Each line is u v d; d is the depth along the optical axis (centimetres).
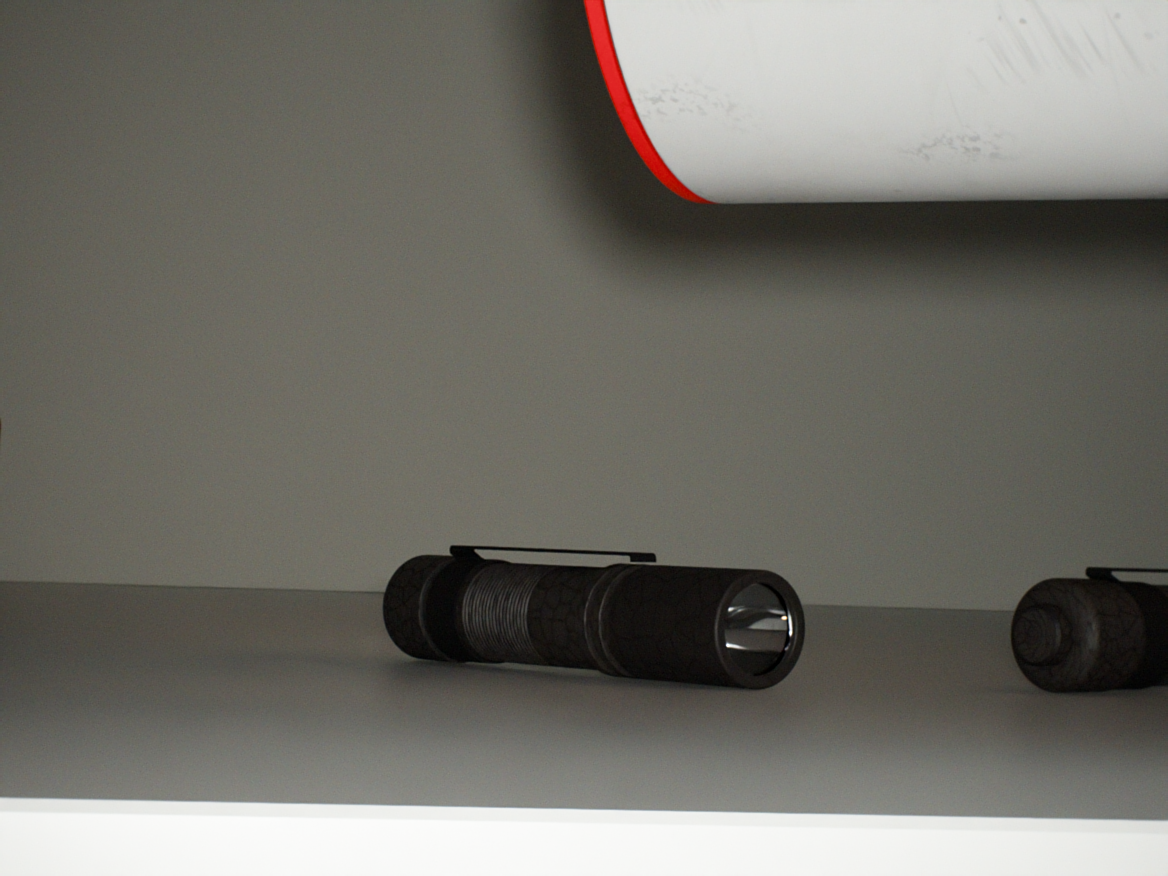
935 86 56.3
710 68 57.6
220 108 165.6
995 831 42.6
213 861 41.1
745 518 169.3
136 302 164.7
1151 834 42.9
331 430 166.1
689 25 57.3
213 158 165.5
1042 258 171.9
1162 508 172.7
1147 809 44.9
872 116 57.3
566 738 56.1
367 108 166.7
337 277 166.3
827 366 170.1
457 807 41.7
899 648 108.1
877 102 57.0
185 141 165.3
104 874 40.9
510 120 167.8
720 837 42.1
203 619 114.6
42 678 70.5
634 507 168.4
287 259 165.9
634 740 56.1
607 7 57.7
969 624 142.6
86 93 164.6
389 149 166.8
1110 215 172.6
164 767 46.7
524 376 167.6
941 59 55.9
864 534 170.2
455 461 167.0
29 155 164.1
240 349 165.5
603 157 168.5
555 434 167.8
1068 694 78.8
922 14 55.5
